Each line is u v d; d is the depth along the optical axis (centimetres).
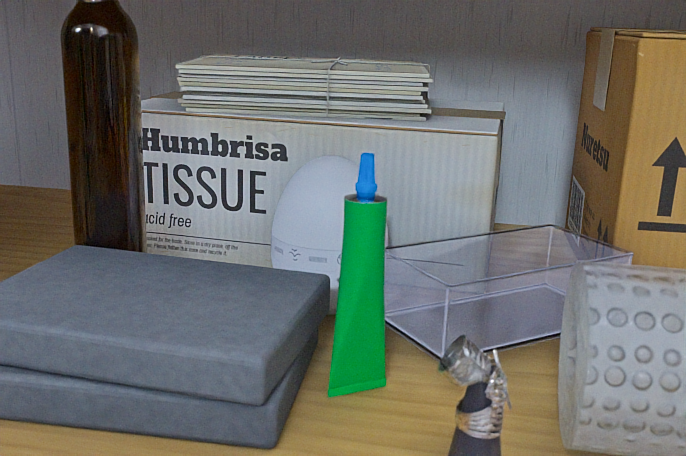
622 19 75.6
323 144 55.5
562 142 79.9
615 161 52.4
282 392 35.9
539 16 76.9
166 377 34.6
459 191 54.1
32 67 88.4
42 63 88.0
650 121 49.2
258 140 56.6
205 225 59.5
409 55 80.3
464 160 53.4
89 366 35.5
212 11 82.8
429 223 55.2
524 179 81.6
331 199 47.7
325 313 43.6
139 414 35.6
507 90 79.4
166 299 39.4
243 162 57.3
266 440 34.9
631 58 49.7
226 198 58.4
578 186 65.5
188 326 36.2
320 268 48.0
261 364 33.3
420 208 55.1
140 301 39.1
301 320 38.6
